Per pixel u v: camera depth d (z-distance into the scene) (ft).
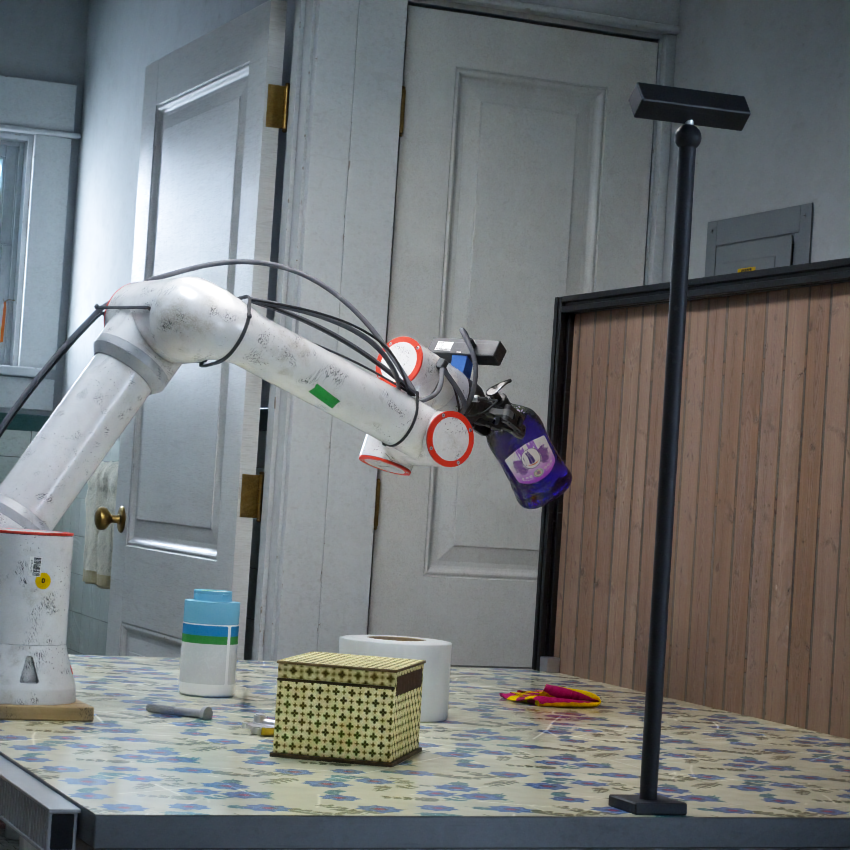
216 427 15.226
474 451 14.831
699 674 11.522
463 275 14.826
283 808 6.868
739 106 7.437
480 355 10.794
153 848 6.573
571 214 15.118
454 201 14.814
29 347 21.619
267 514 14.443
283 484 14.325
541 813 7.122
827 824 7.464
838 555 10.388
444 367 10.486
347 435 14.414
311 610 14.315
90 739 8.326
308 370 9.696
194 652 10.236
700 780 8.266
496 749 8.858
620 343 12.629
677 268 7.381
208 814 6.646
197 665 10.226
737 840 7.331
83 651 20.051
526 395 14.976
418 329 14.673
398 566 14.611
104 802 6.754
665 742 9.535
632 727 10.094
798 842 7.420
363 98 14.468
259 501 14.698
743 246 14.196
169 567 15.957
